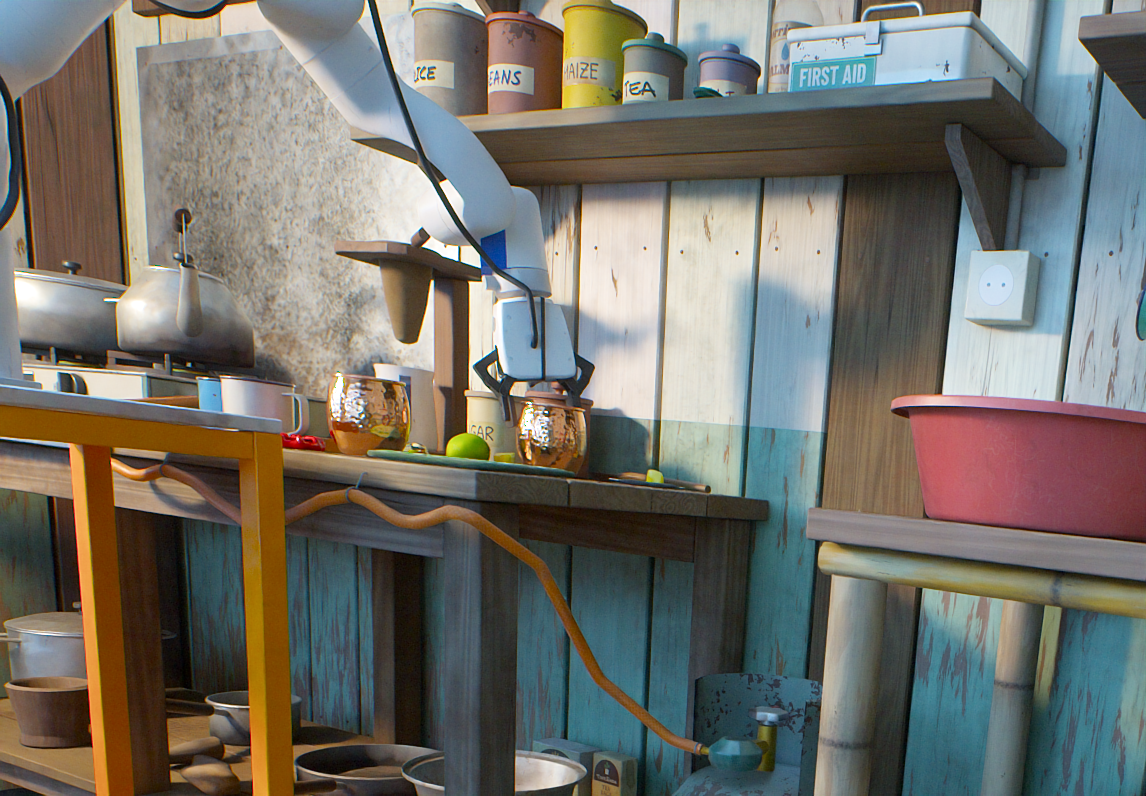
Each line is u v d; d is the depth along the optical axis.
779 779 1.467
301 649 2.295
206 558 2.387
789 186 1.622
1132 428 1.003
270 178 2.096
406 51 1.896
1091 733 1.555
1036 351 1.499
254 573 1.290
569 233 1.813
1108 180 1.420
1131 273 1.426
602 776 1.888
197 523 2.380
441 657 2.113
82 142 2.234
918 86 1.263
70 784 1.785
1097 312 1.454
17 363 1.175
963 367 1.549
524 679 2.026
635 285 1.772
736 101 1.370
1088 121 1.419
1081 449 1.006
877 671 1.127
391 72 1.316
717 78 1.496
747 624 1.785
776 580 1.746
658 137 1.496
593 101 1.573
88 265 2.284
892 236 1.565
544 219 1.831
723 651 1.733
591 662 1.411
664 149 1.547
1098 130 1.415
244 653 2.383
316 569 2.232
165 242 2.264
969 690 1.628
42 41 1.126
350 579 2.192
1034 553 0.975
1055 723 1.577
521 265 1.526
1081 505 1.031
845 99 1.305
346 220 2.026
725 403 1.734
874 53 1.325
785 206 1.630
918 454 1.119
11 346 1.163
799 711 1.573
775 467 1.713
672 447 1.793
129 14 2.204
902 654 1.669
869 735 1.138
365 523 1.369
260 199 2.118
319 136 2.021
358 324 2.057
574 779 1.744
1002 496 1.040
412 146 1.371
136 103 2.240
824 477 1.694
